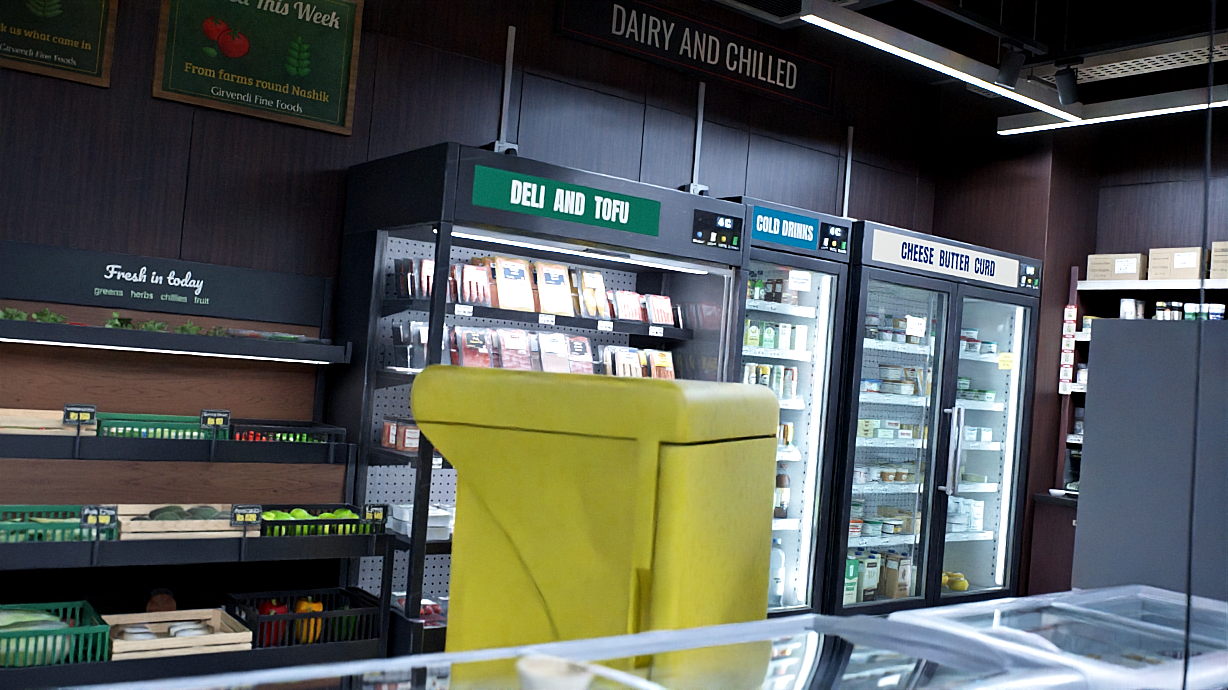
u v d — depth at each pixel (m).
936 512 4.749
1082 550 3.179
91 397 3.300
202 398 3.502
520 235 3.408
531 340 3.833
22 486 2.907
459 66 4.057
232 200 3.571
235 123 3.568
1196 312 4.893
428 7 3.973
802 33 5.140
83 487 3.000
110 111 3.335
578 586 2.393
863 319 4.417
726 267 3.932
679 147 4.708
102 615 2.996
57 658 2.712
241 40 3.558
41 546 2.633
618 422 2.359
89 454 3.010
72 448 2.983
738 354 3.922
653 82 4.611
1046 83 4.690
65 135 3.260
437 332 3.196
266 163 3.634
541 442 2.446
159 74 3.397
